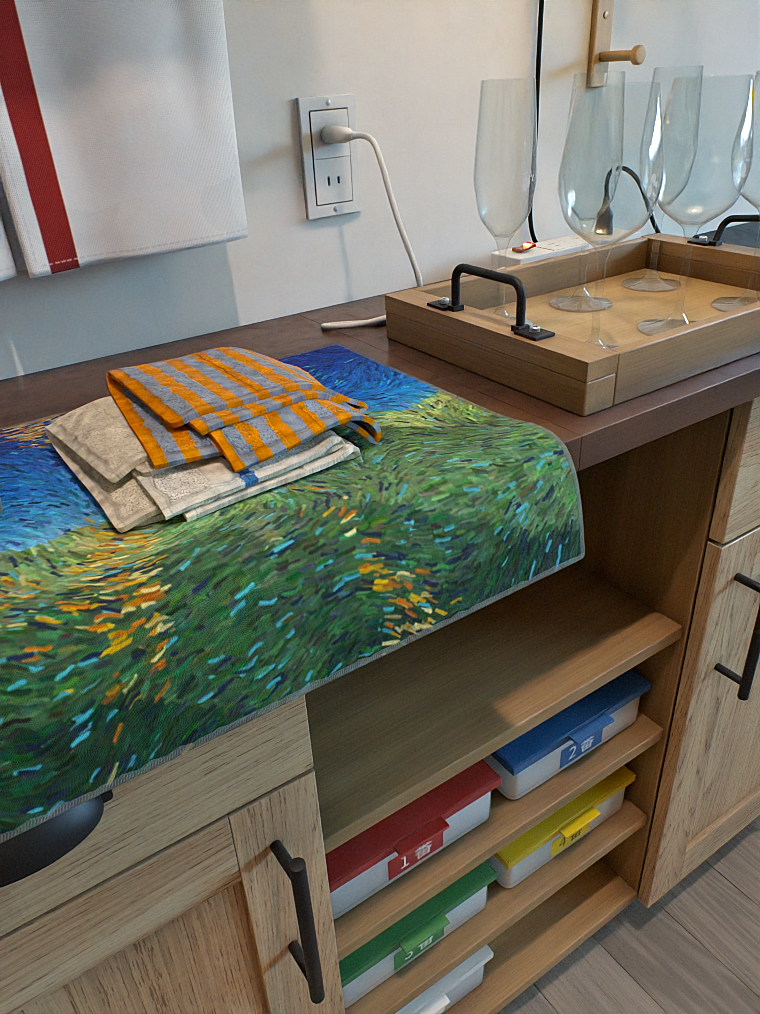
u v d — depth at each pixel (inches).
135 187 27.03
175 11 25.62
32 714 15.16
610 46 39.59
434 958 34.79
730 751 42.05
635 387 24.67
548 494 21.71
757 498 31.53
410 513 19.59
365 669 32.98
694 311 31.55
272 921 24.27
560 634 34.36
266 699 18.01
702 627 33.68
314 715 30.79
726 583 32.99
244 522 18.91
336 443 21.56
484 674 32.37
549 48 37.55
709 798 43.09
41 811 15.58
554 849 38.25
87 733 15.80
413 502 19.73
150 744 16.62
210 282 32.60
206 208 28.63
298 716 21.27
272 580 17.69
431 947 35.23
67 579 17.18
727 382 25.98
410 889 30.94
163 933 22.11
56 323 29.80
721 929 45.66
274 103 31.18
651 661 36.87
